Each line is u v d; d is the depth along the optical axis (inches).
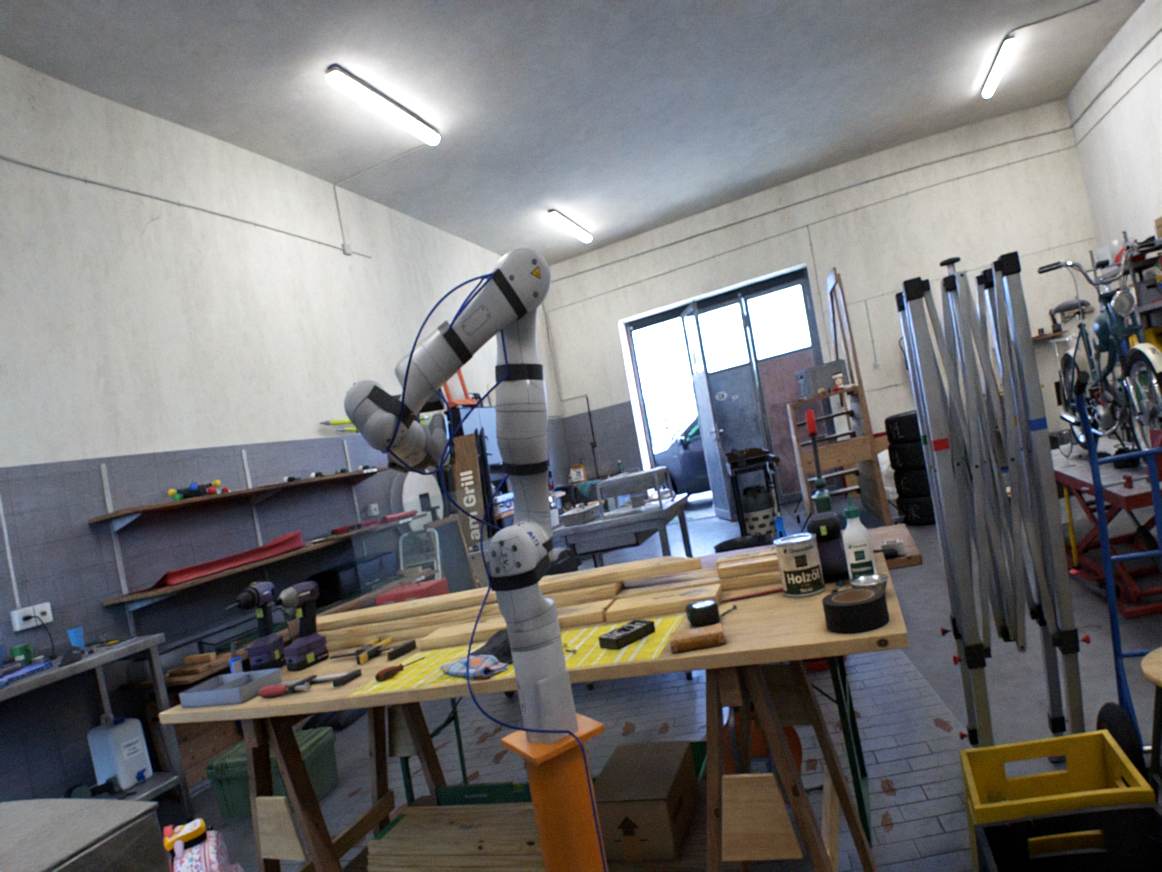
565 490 354.89
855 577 64.82
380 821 95.28
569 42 192.32
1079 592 143.67
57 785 126.87
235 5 144.24
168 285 173.07
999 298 77.06
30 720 124.57
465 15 170.23
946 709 110.08
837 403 355.88
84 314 149.56
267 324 203.62
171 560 161.58
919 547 218.67
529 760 45.41
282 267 213.28
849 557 64.97
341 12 157.30
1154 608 120.68
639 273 387.39
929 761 96.32
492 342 338.76
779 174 342.94
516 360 46.85
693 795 74.27
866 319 350.04
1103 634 119.61
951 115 311.05
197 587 167.08
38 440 135.50
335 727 171.54
